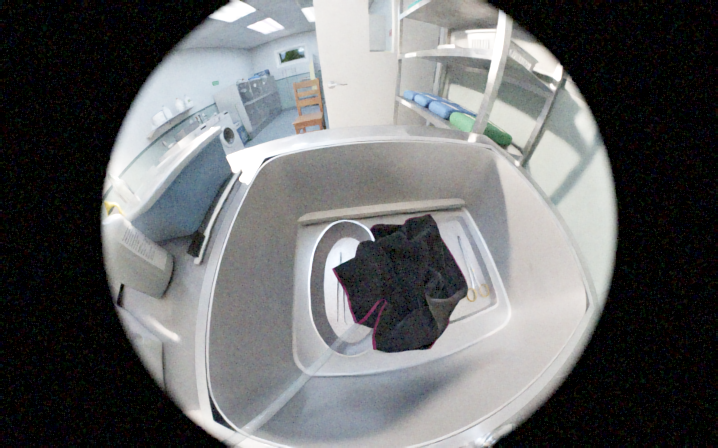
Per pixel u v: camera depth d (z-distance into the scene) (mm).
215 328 88
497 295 223
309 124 1772
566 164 208
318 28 472
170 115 832
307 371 186
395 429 53
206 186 159
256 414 54
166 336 58
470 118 423
